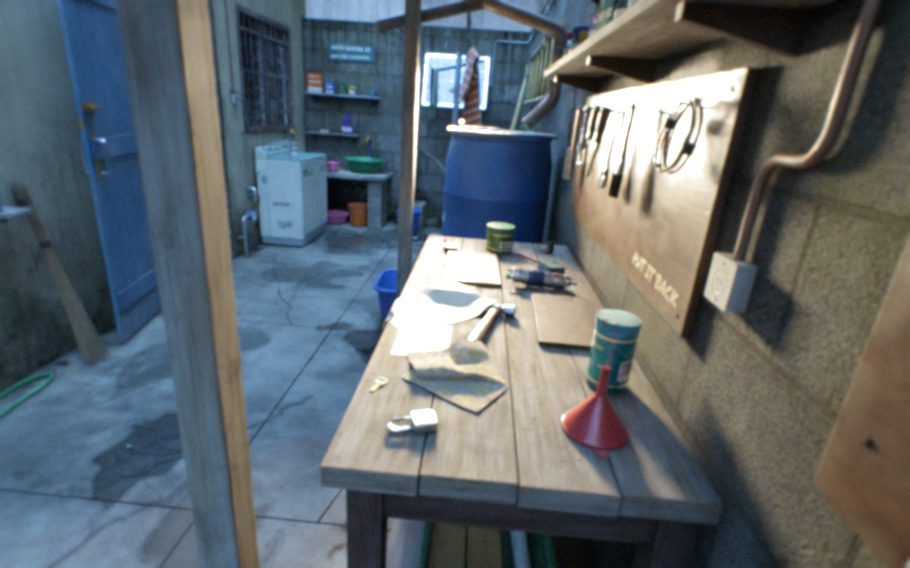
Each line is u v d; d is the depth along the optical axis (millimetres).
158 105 492
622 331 934
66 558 1468
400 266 2308
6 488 1706
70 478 1769
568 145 2297
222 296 591
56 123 2410
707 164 820
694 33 822
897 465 402
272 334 2964
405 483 733
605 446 810
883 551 408
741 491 678
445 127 5643
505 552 1314
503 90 5468
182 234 537
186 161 509
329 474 736
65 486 1732
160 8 462
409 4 1935
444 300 1393
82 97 2296
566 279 1561
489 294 1484
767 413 635
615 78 1545
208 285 559
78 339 2418
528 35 5266
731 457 710
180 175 515
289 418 2189
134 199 2802
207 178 537
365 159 5775
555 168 2641
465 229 2440
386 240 5251
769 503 616
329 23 5356
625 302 1256
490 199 2338
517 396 952
